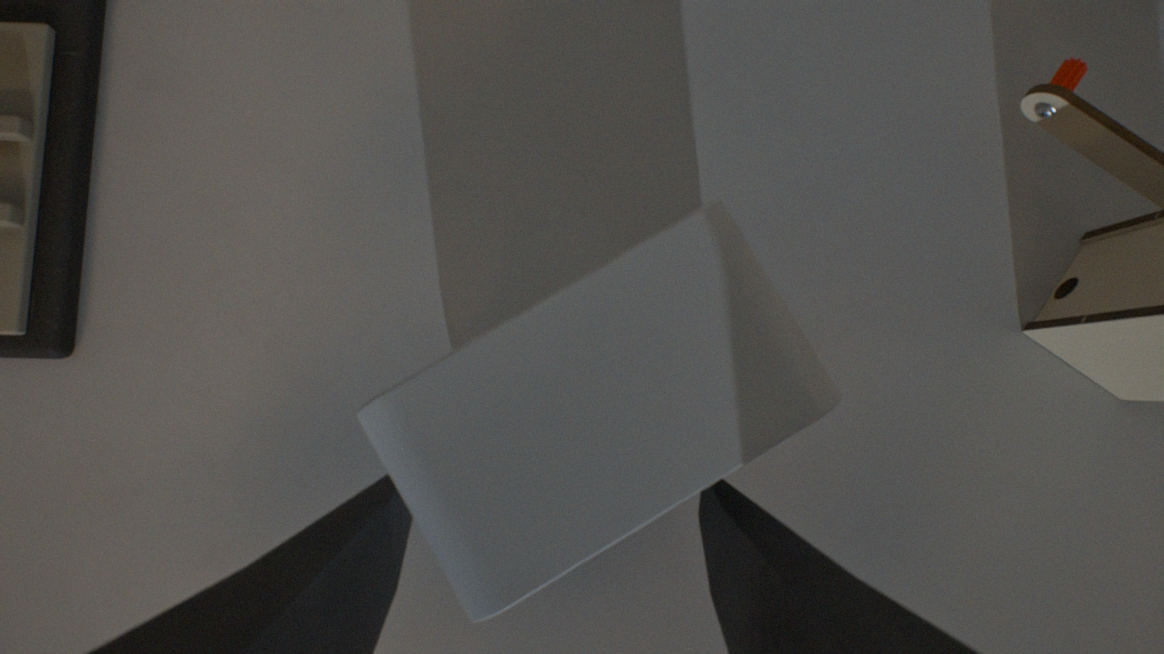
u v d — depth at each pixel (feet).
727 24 0.633
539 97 0.623
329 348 0.600
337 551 0.293
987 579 0.592
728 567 0.347
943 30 0.636
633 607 0.585
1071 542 0.597
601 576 0.587
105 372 0.595
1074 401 0.608
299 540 0.302
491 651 0.580
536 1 0.631
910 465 0.600
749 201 0.618
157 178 0.610
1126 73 0.635
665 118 0.624
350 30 0.626
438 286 0.606
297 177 0.613
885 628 0.252
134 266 0.603
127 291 0.601
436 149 0.617
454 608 0.582
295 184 0.612
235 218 0.609
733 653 0.343
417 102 0.621
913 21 0.636
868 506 0.596
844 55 0.632
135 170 0.611
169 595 0.579
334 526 0.316
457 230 0.611
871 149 0.625
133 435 0.590
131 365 0.595
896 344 0.609
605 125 0.622
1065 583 0.593
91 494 0.585
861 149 0.624
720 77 0.628
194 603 0.252
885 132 0.626
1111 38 0.638
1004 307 0.614
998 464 0.601
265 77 0.620
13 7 0.594
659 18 0.632
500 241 0.611
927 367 0.608
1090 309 0.549
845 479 0.598
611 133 0.622
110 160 0.611
